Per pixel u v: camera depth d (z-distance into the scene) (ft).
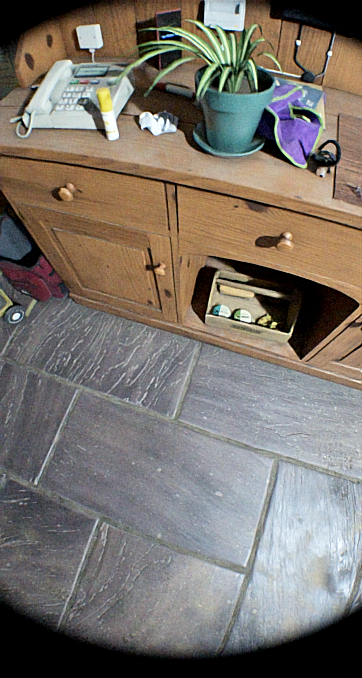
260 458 3.595
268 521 3.289
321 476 3.480
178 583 3.026
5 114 2.107
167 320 4.049
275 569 3.061
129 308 4.109
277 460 3.590
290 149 1.629
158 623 2.828
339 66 1.995
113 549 3.192
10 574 3.021
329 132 1.883
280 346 3.848
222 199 1.894
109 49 2.423
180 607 2.909
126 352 4.222
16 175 2.302
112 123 1.761
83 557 3.149
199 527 3.286
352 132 1.877
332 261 2.045
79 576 3.060
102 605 2.914
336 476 3.479
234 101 1.392
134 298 3.777
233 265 4.406
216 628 2.790
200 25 1.362
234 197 1.848
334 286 2.292
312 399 3.892
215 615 2.861
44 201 2.515
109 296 3.974
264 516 3.323
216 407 3.874
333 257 2.008
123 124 1.941
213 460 3.600
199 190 1.890
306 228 1.870
